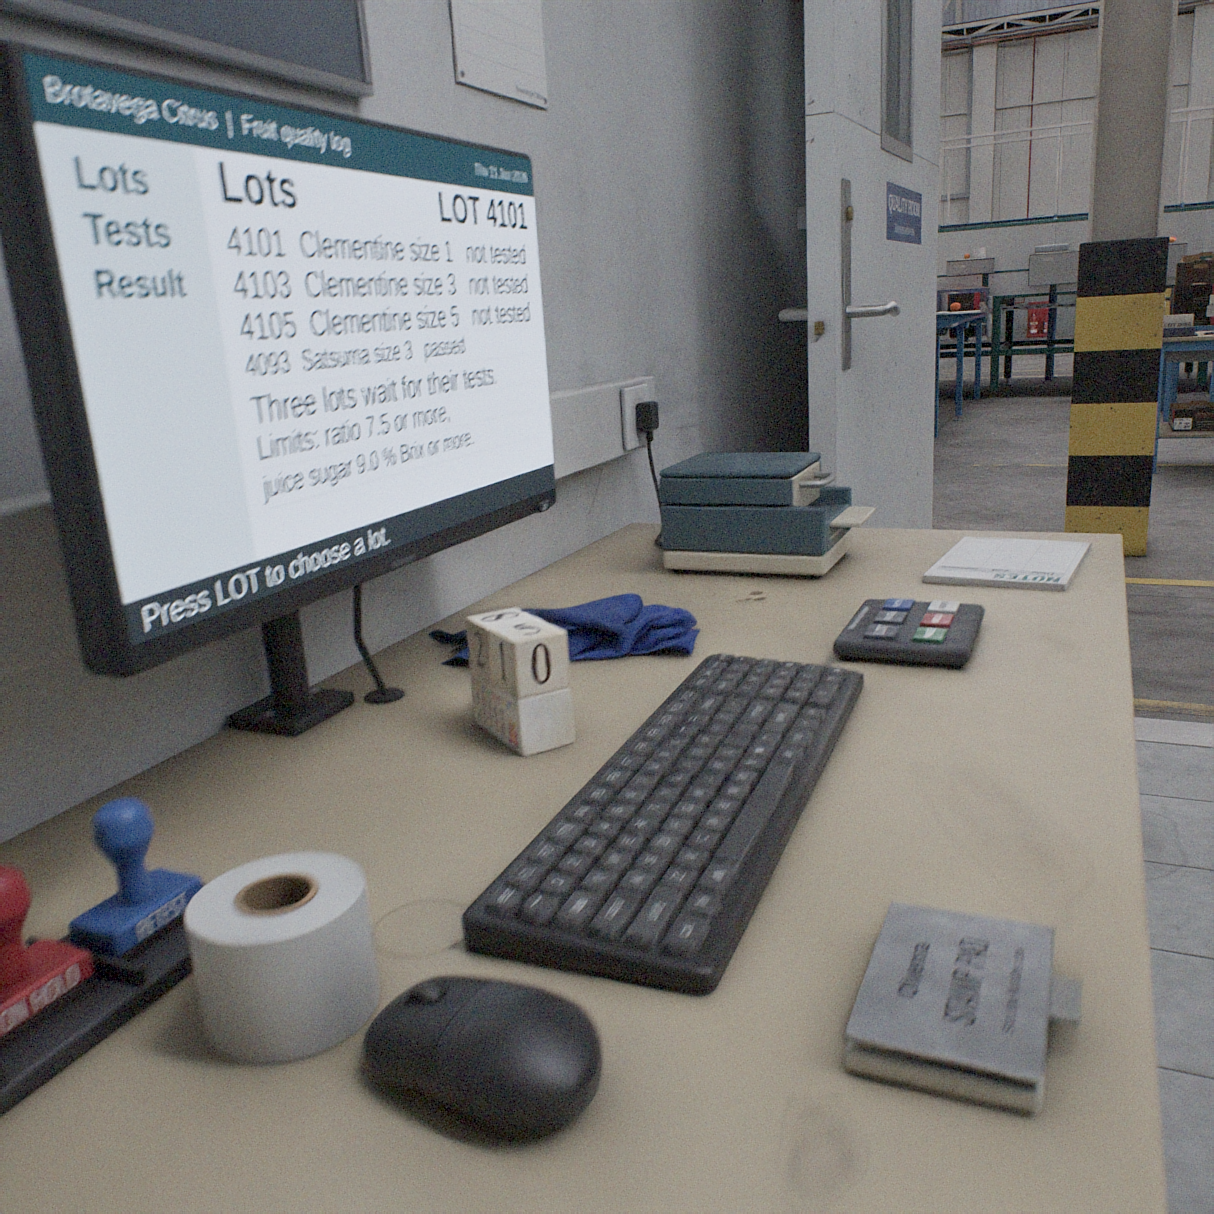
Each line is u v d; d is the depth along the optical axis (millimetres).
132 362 572
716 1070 449
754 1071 447
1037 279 9951
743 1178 392
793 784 680
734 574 1278
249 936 459
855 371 1793
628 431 1461
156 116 577
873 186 1825
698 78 1805
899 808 668
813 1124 416
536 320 977
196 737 856
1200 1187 1270
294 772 783
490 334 905
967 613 994
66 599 681
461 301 861
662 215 1691
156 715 818
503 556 1290
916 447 2322
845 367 1712
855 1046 440
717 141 1908
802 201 2458
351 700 912
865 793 691
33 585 659
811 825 653
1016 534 1390
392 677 982
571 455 1327
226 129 623
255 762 806
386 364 775
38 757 727
